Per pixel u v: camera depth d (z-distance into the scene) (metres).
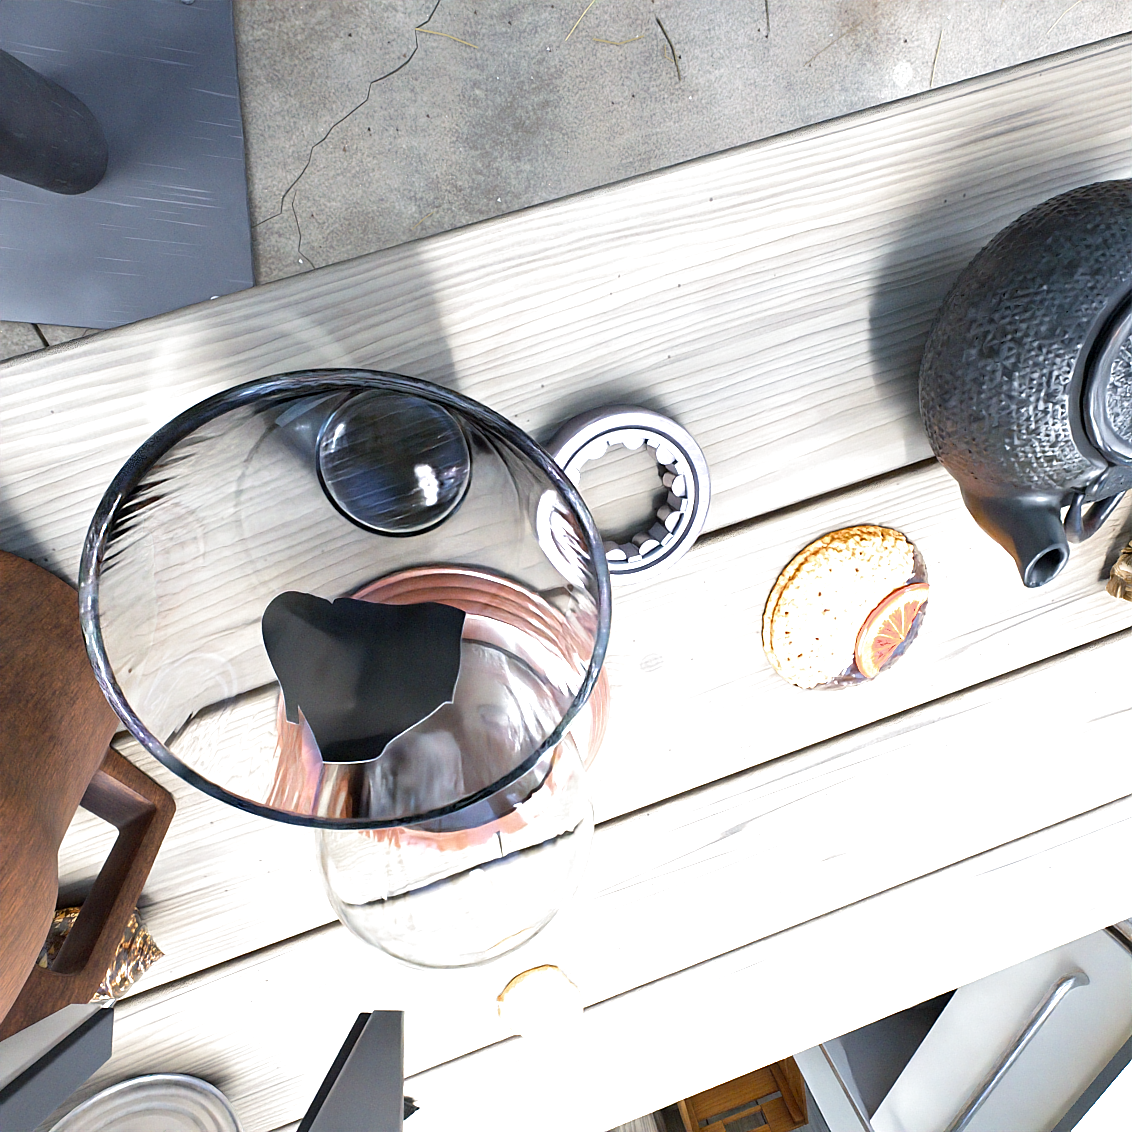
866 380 0.269
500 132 0.908
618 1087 0.441
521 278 0.227
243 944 0.322
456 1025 0.380
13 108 0.629
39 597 0.218
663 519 0.262
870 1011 0.469
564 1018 0.389
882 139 0.233
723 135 0.967
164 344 0.213
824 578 0.289
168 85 0.805
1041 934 0.475
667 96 0.932
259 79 0.831
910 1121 0.709
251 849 0.300
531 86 0.894
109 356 0.211
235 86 0.819
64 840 0.278
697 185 0.226
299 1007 0.348
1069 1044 0.572
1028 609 0.341
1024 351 0.204
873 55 0.965
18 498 0.222
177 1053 0.343
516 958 0.368
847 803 0.373
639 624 0.294
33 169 0.710
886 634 0.299
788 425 0.270
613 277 0.233
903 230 0.247
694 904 0.381
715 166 0.225
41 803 0.175
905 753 0.366
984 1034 0.646
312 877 0.314
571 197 0.221
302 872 0.312
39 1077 0.075
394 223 0.925
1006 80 0.233
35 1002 0.186
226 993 0.333
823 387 0.267
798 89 0.963
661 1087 0.452
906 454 0.287
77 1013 0.086
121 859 0.248
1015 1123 0.605
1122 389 0.201
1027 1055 0.604
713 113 0.952
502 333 0.233
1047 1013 0.572
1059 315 0.197
